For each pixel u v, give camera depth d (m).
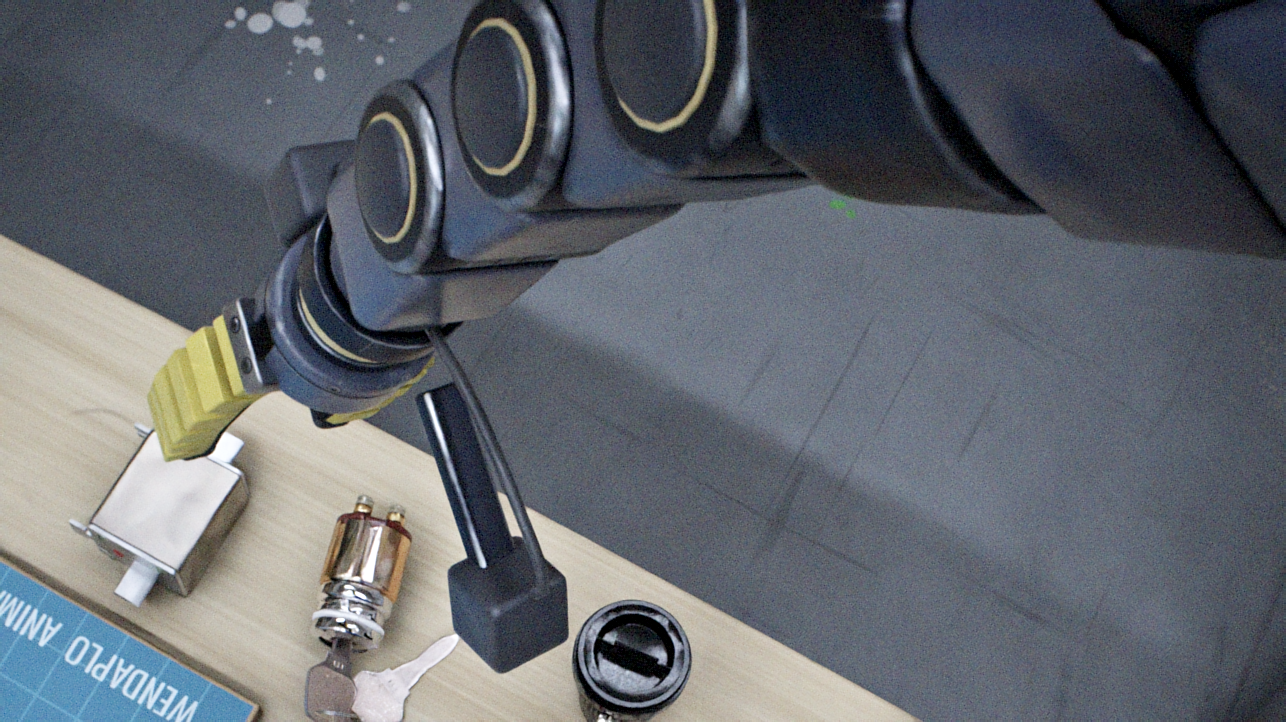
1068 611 1.557
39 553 0.648
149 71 1.617
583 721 0.653
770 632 1.521
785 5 0.216
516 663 0.422
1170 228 0.197
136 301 1.547
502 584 0.412
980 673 1.532
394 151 0.329
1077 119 0.185
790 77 0.221
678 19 0.234
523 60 0.279
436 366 1.558
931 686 1.523
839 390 1.593
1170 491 1.604
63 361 0.671
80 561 0.649
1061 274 1.657
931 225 1.655
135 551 0.623
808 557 1.544
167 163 1.590
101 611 0.645
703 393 1.577
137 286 1.551
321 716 0.643
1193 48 0.152
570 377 1.568
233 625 0.649
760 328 1.602
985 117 0.195
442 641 0.654
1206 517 1.600
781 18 0.217
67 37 1.621
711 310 1.602
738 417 1.574
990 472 1.587
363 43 1.649
